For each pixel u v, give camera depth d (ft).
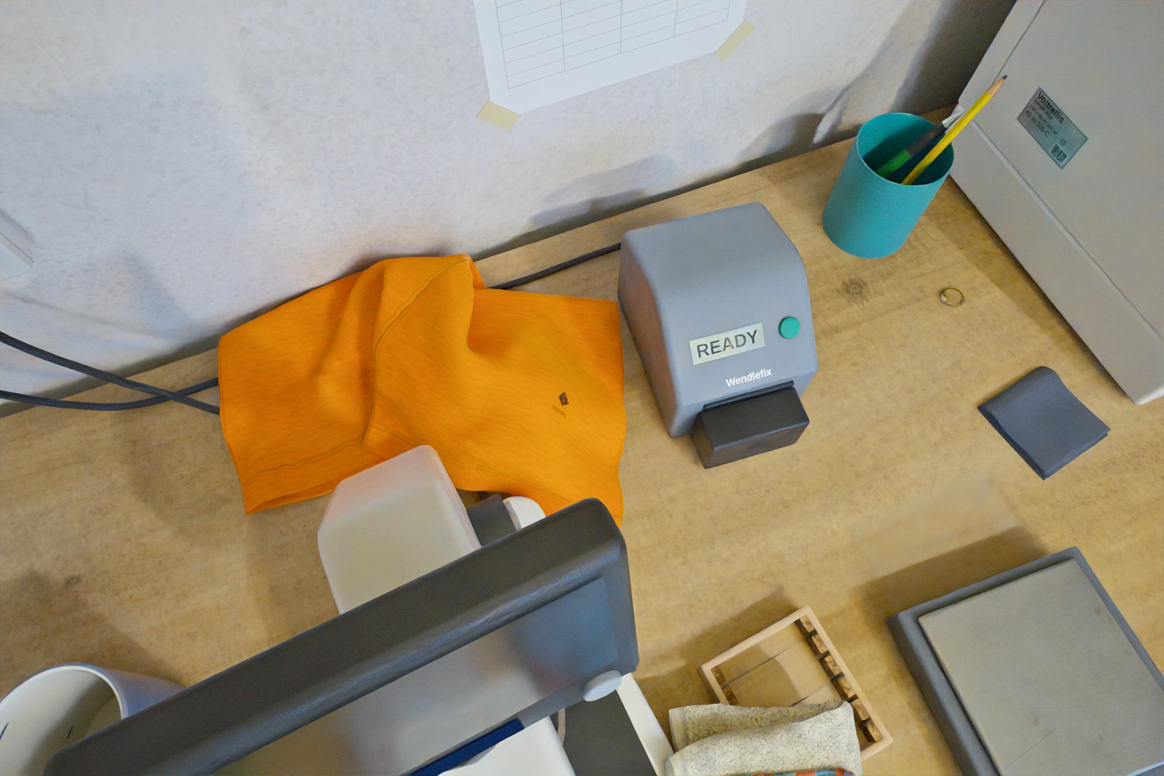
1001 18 2.328
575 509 0.549
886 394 2.042
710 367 1.774
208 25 1.398
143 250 1.790
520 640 0.558
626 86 1.949
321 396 1.957
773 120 2.316
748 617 1.786
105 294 1.862
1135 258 1.844
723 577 1.827
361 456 1.929
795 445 1.977
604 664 0.697
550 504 1.824
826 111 2.384
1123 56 1.704
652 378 1.964
